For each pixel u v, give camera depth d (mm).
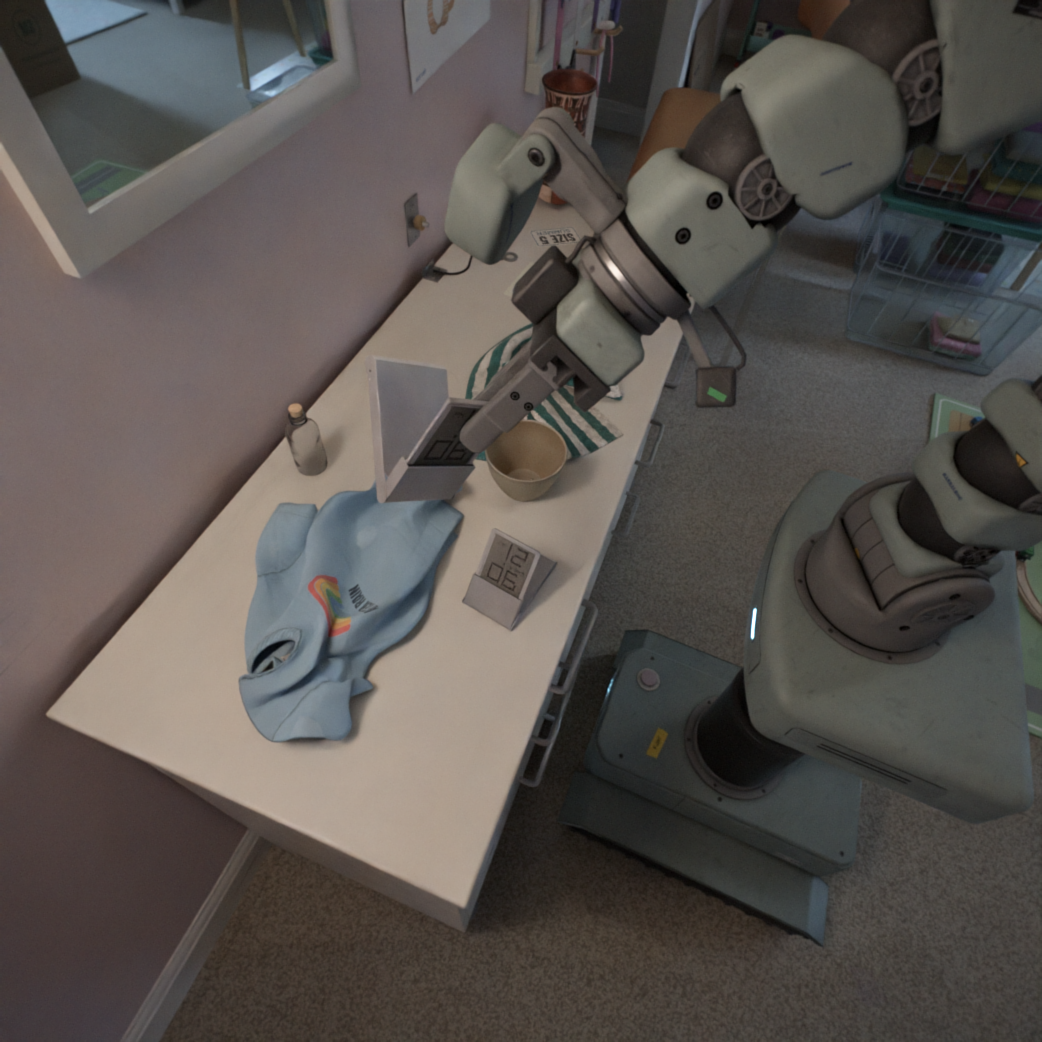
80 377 546
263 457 836
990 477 547
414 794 586
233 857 1149
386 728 620
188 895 1043
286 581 682
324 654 616
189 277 621
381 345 950
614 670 1465
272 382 801
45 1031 812
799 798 1171
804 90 280
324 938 1191
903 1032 1180
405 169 934
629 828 1219
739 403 2153
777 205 312
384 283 988
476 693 647
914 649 701
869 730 653
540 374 378
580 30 1361
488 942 1207
